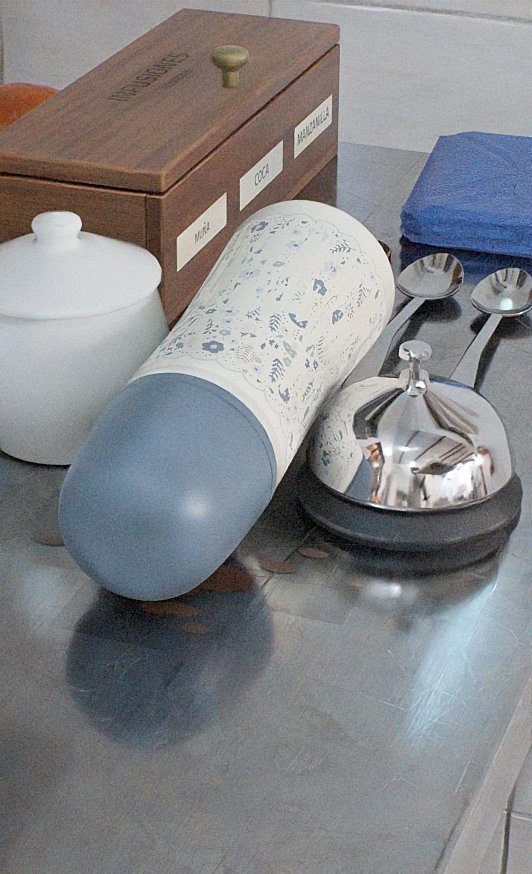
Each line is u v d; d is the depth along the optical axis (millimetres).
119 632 659
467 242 946
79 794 582
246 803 579
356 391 727
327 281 747
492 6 1236
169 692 628
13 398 733
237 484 660
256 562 698
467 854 582
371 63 1281
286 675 637
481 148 1023
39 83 1375
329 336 735
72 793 582
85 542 655
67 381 728
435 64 1266
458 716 617
